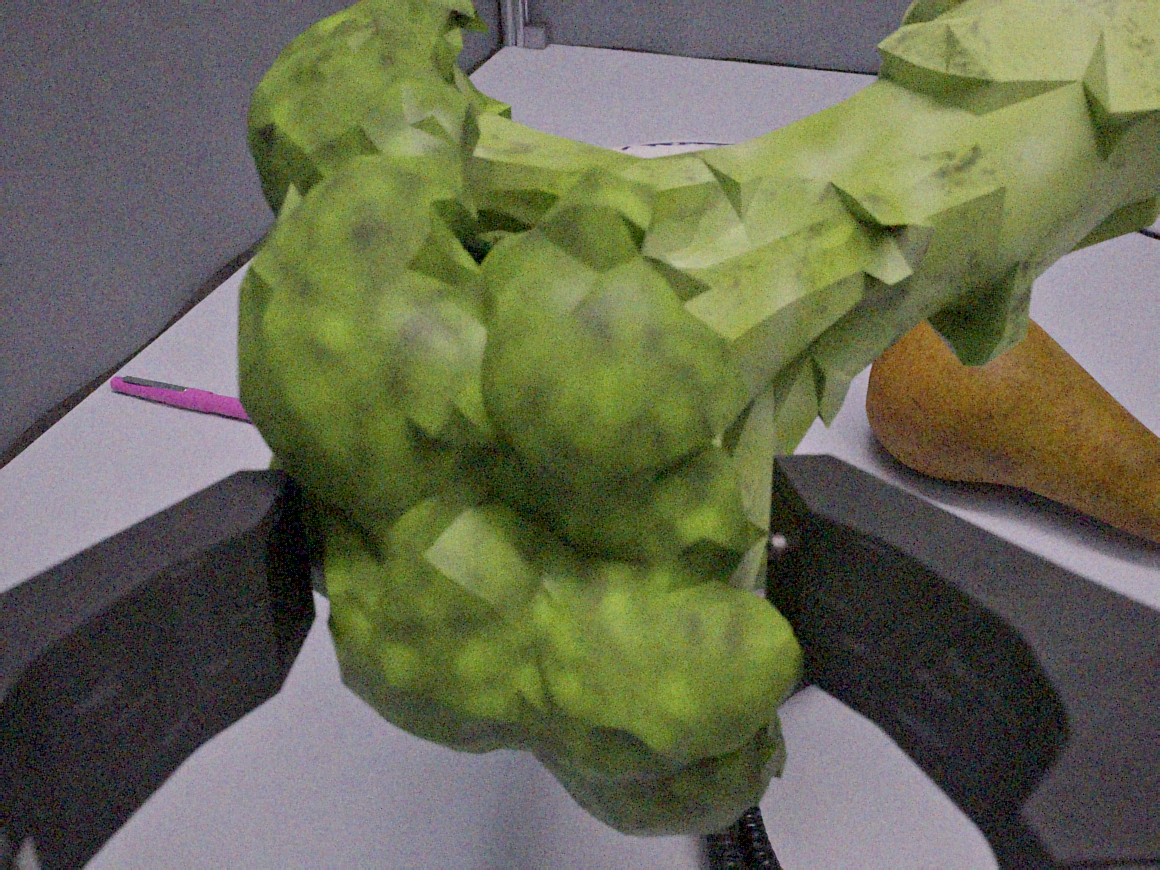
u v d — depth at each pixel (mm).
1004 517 359
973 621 91
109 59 415
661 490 110
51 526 369
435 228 110
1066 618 86
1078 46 140
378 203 107
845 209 139
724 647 110
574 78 731
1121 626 85
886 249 131
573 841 267
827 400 151
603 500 108
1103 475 322
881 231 132
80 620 90
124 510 375
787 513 123
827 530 111
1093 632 84
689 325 103
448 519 113
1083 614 87
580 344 101
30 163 382
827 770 281
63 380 428
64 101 391
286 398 109
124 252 440
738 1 726
